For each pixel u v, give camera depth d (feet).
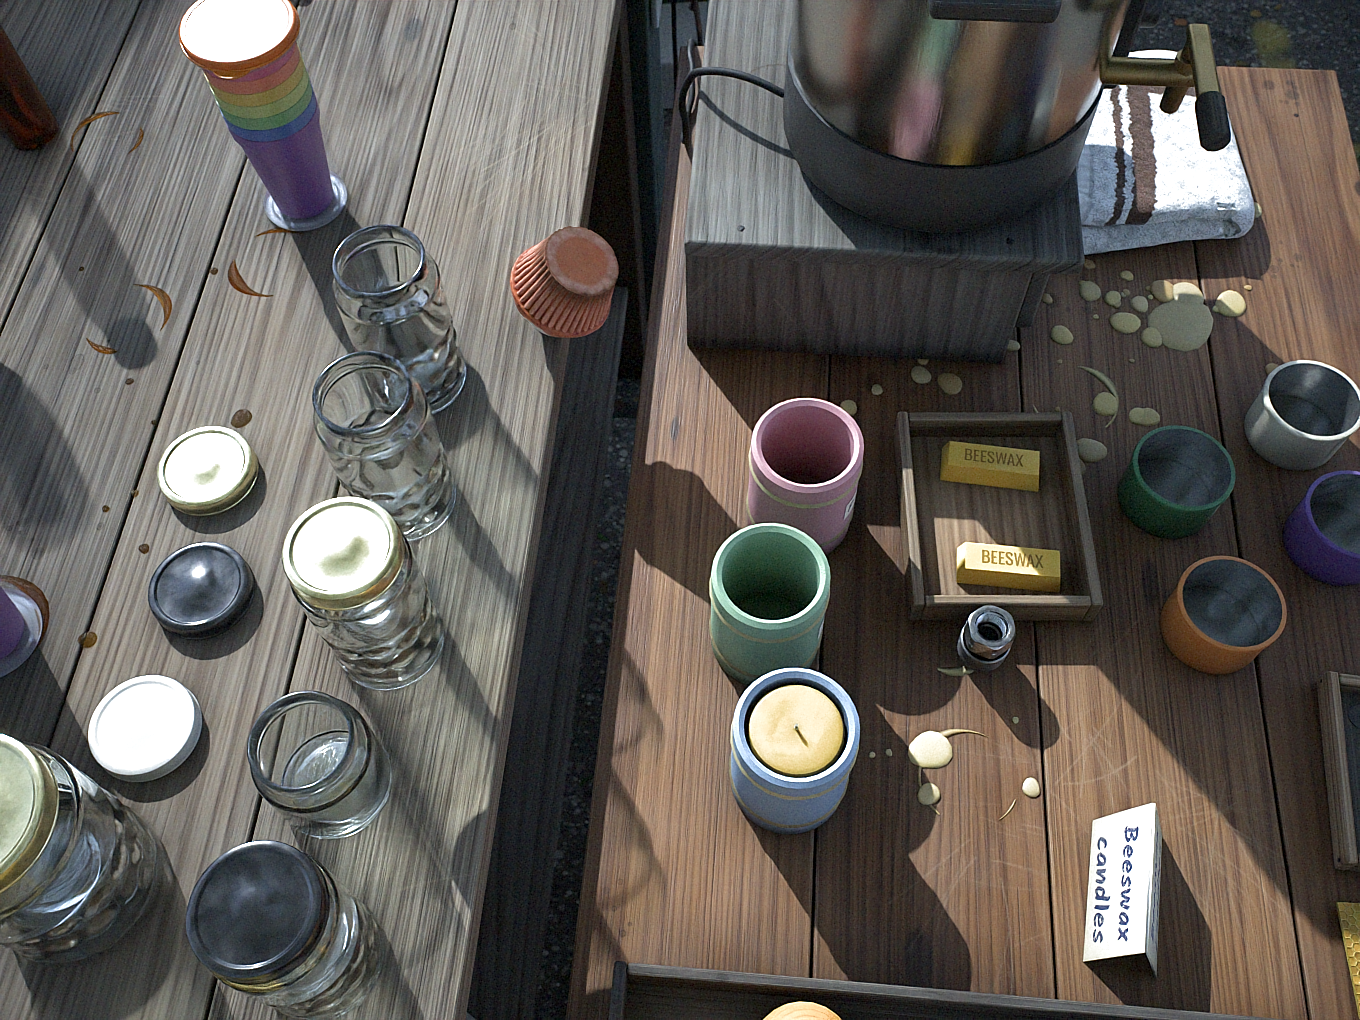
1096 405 3.257
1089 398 3.276
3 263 3.237
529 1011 4.313
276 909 2.010
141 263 3.227
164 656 2.697
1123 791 2.775
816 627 2.725
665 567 3.067
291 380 3.040
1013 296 3.093
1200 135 2.570
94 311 3.155
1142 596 3.001
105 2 3.712
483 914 4.473
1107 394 3.273
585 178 3.335
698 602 3.019
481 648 2.689
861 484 3.167
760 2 3.384
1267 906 2.650
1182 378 3.300
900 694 2.895
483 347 3.075
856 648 2.953
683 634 2.980
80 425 2.990
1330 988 2.570
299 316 3.133
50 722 2.631
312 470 2.915
